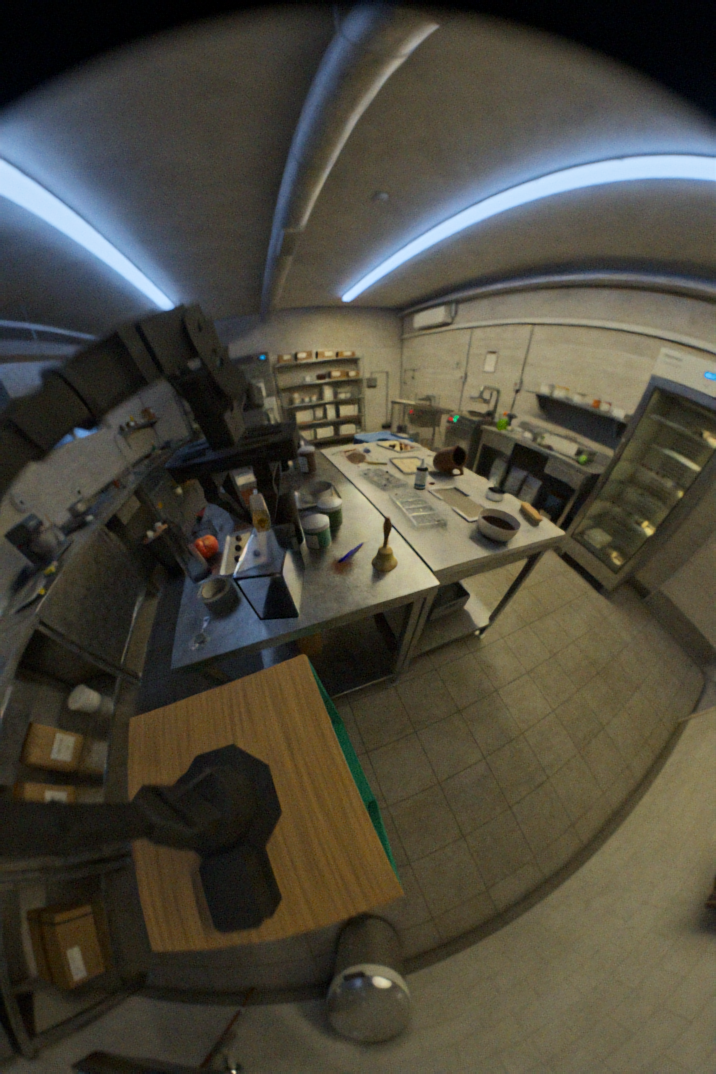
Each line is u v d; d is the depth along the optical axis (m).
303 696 0.432
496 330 1.786
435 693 1.288
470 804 0.910
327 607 0.590
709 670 0.971
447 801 0.935
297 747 0.374
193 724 0.399
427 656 1.439
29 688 0.594
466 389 2.733
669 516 0.886
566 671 1.268
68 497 1.410
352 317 2.805
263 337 2.722
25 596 0.773
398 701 1.278
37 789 0.548
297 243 0.677
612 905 0.296
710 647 0.944
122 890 0.588
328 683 1.171
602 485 1.288
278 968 0.468
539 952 0.297
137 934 0.453
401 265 1.317
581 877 0.504
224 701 0.429
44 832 0.064
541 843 0.728
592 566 1.644
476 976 0.312
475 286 1.569
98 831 0.102
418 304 2.475
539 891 0.572
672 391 0.534
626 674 1.174
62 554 1.048
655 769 0.737
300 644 1.153
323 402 4.005
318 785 0.334
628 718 0.996
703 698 0.894
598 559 1.536
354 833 0.286
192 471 0.197
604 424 1.378
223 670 1.453
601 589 1.640
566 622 1.501
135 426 2.294
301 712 0.413
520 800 0.879
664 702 0.984
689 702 0.920
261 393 0.212
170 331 0.080
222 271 1.062
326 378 3.633
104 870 0.549
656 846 0.365
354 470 1.182
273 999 0.341
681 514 0.822
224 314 2.114
